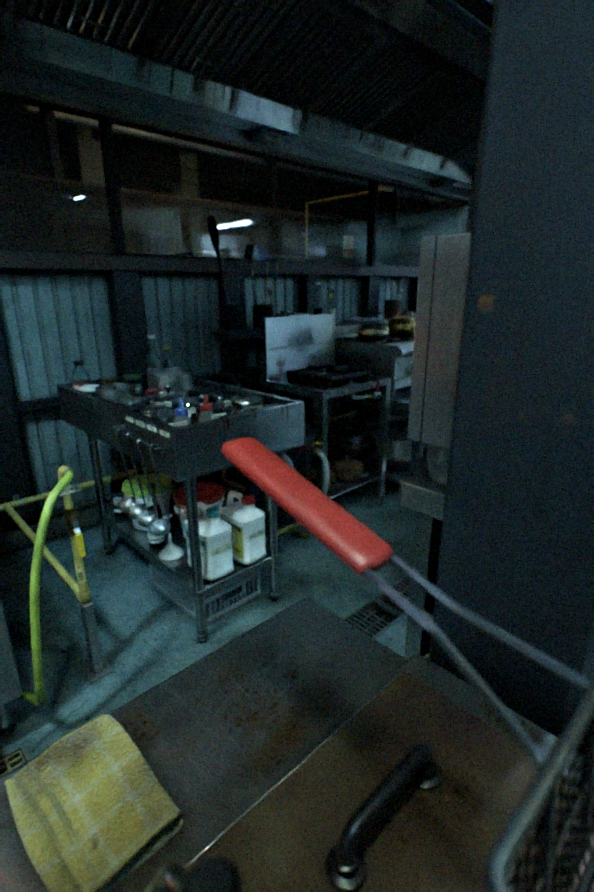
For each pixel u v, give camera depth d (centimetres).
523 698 43.9
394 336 316.9
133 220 481.9
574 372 35.0
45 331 235.9
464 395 41.7
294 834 31.8
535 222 34.7
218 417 168.6
